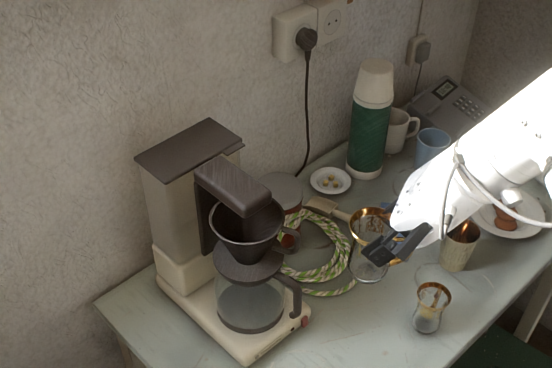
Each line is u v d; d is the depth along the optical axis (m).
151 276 1.244
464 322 1.161
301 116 1.363
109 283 1.227
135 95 1.010
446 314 1.174
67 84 0.908
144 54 0.976
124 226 1.167
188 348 1.130
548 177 0.538
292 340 1.140
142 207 1.173
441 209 0.588
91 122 0.979
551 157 0.523
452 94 1.558
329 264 1.243
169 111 1.084
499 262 1.260
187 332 1.153
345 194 1.398
